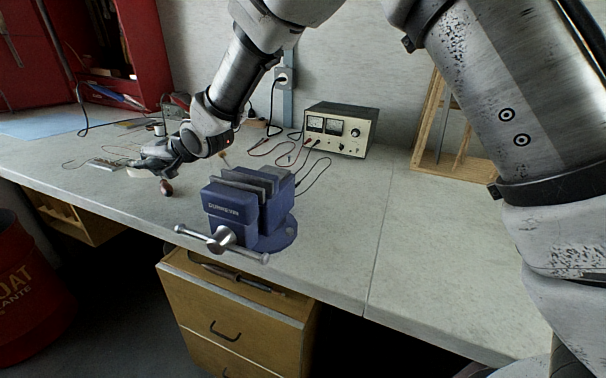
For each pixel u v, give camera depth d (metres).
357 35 0.901
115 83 1.189
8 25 1.032
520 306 0.385
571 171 0.133
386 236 0.512
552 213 0.141
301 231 0.510
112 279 1.407
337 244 0.482
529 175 0.151
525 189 0.152
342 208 0.592
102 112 1.186
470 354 0.344
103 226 1.180
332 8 0.245
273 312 0.629
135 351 1.094
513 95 0.142
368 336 1.211
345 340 1.188
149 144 0.505
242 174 0.399
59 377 0.996
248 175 0.397
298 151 0.896
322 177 0.728
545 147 0.140
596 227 0.130
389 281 0.412
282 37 0.258
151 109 1.210
